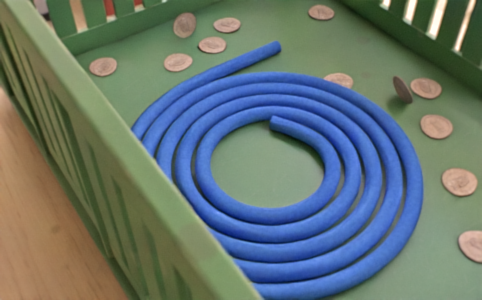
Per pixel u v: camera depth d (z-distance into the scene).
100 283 0.328
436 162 0.366
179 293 0.183
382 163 0.366
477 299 0.298
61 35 0.433
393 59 0.442
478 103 0.404
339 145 0.368
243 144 0.381
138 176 0.159
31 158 0.398
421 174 0.349
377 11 0.464
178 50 0.455
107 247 0.312
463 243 0.321
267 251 0.310
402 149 0.364
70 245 0.346
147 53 0.453
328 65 0.438
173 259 0.154
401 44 0.455
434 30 0.495
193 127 0.379
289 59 0.444
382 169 0.363
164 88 0.423
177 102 0.397
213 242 0.143
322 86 0.409
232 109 0.394
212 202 0.341
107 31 0.455
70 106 0.191
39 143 0.385
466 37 0.404
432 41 0.427
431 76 0.426
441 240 0.324
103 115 0.177
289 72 0.433
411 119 0.394
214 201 0.339
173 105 0.395
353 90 0.417
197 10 0.495
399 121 0.393
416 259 0.316
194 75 0.433
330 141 0.377
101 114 0.177
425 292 0.302
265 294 0.293
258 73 0.417
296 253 0.311
